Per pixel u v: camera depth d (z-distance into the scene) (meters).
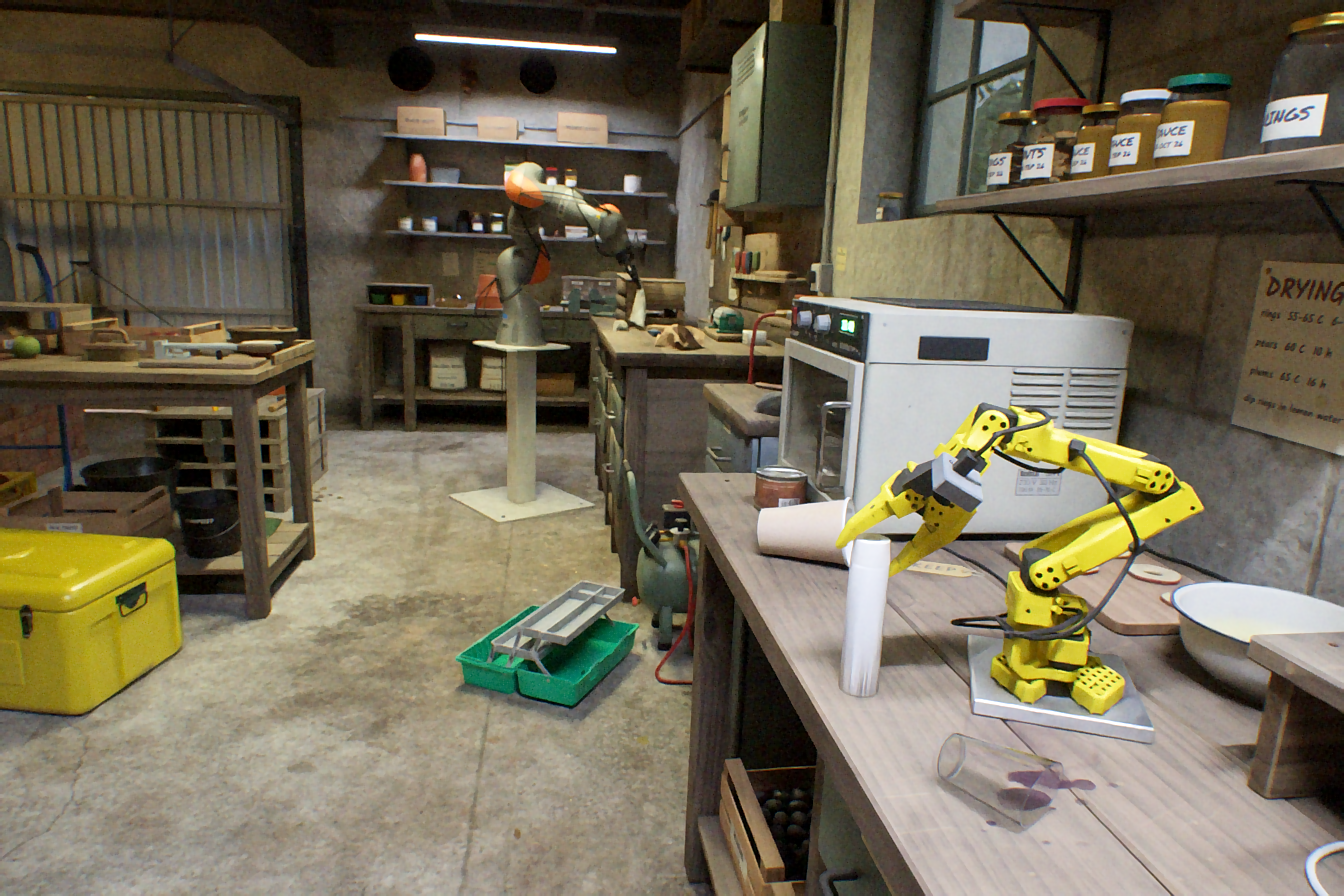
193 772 1.938
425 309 5.520
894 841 0.583
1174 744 0.711
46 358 2.712
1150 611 0.953
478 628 2.749
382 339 5.999
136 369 2.553
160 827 1.750
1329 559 0.982
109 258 5.788
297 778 1.934
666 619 2.624
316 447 4.358
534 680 2.287
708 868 1.504
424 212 5.941
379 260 5.968
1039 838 0.587
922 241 2.075
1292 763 0.633
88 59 5.456
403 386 6.061
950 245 1.929
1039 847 0.577
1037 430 0.690
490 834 1.774
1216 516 1.152
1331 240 0.982
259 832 1.749
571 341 5.722
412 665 2.486
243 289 5.949
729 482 1.508
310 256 5.900
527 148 5.763
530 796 1.905
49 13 5.370
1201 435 1.180
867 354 1.146
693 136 5.403
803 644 0.876
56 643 2.074
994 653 0.837
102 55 3.716
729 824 1.522
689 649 2.660
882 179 2.500
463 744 2.097
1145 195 1.040
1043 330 1.166
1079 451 0.677
